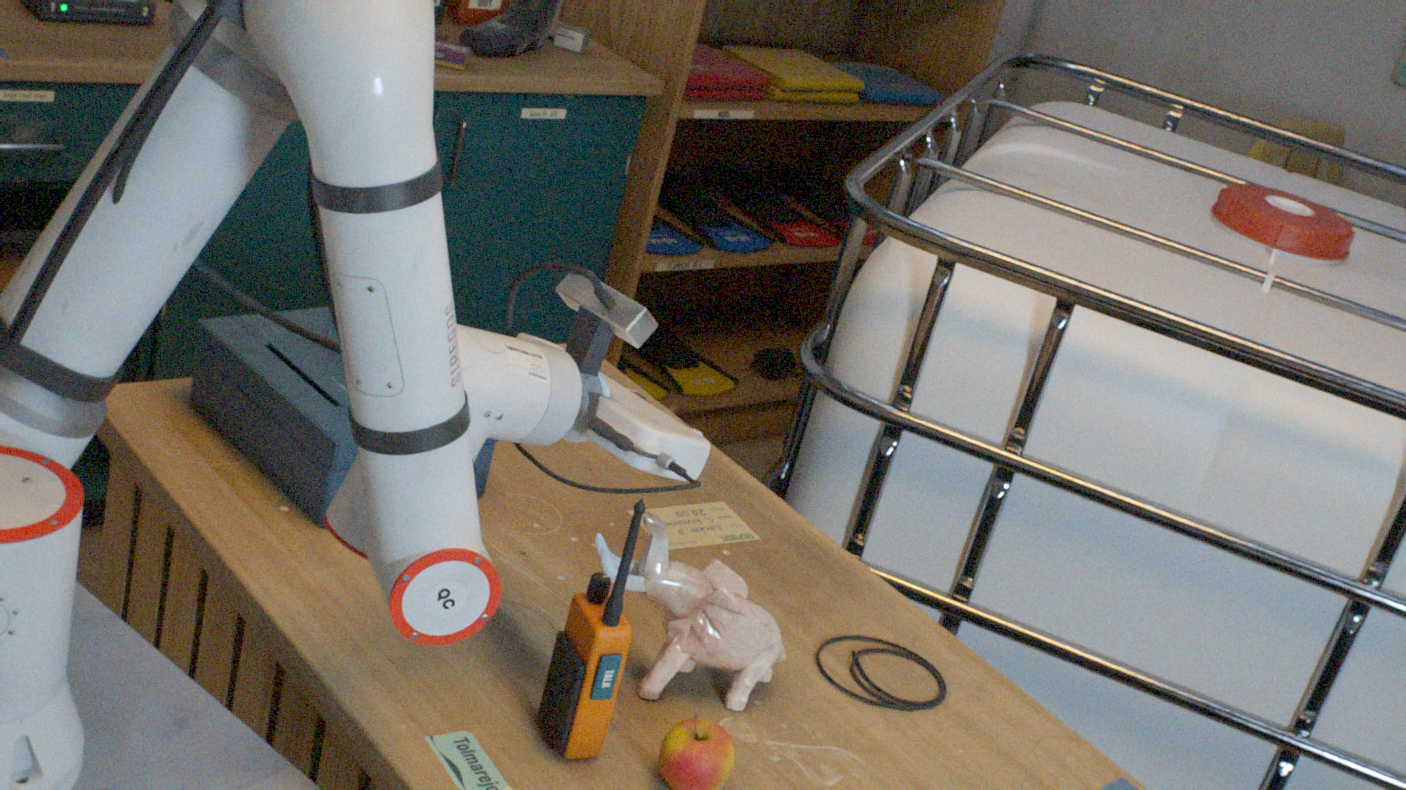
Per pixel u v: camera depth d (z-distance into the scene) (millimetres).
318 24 1008
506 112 3202
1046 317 2036
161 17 2961
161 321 2963
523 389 1293
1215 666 2074
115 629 1342
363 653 1447
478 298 3376
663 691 1504
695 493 1846
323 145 1040
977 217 2195
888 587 1766
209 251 2955
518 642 1517
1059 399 2030
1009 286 2056
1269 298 2191
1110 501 2011
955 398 2071
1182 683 2096
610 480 1825
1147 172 2621
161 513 1613
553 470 1814
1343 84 4039
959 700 1608
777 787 1422
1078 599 2105
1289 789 2096
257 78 1109
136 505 1729
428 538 1186
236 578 1505
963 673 1652
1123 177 2567
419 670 1445
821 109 3740
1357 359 2050
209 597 1609
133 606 1751
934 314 2021
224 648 1596
